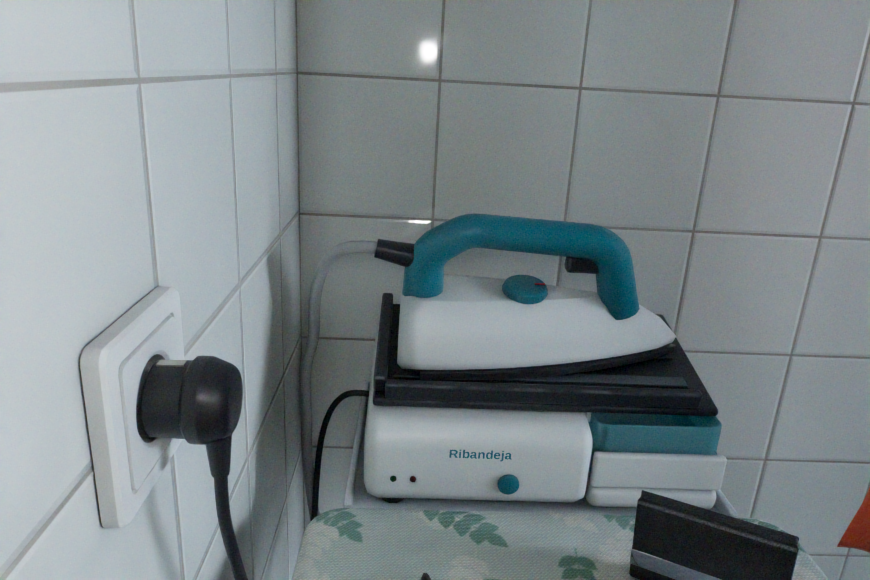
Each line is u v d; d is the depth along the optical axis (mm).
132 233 293
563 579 443
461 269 746
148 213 310
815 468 848
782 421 824
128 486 275
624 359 581
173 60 333
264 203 551
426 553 459
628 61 679
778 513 869
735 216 736
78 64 240
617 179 718
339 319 762
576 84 685
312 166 704
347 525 483
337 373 784
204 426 284
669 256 749
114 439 260
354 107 685
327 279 745
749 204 732
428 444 520
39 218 219
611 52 675
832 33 676
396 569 443
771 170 720
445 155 704
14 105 203
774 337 786
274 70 569
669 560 428
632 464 533
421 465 525
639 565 439
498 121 694
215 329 425
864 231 746
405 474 527
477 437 522
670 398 535
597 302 569
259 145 525
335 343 771
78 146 243
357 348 774
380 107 686
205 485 417
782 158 716
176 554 368
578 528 493
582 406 539
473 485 532
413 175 710
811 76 689
